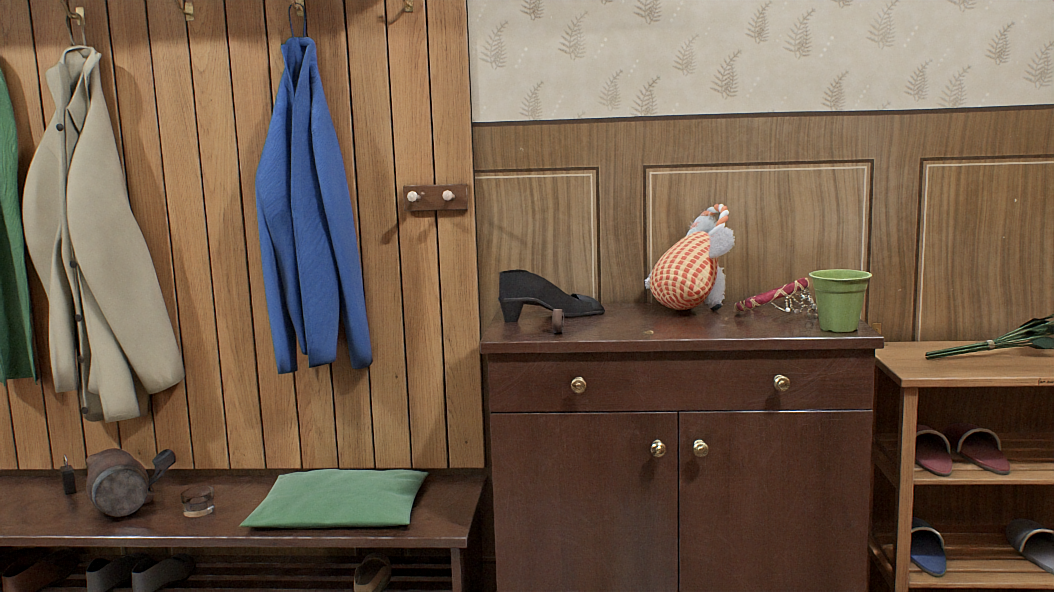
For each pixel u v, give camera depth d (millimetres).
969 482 1899
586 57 2096
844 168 2102
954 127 2068
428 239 2187
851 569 1885
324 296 2118
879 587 2286
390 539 1965
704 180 2129
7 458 2373
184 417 2316
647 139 2121
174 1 2124
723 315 2014
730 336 1820
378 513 2019
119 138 2194
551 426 1873
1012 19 2017
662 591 1924
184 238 2229
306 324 2096
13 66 2179
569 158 2142
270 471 2343
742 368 1822
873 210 2115
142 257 2168
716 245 1968
